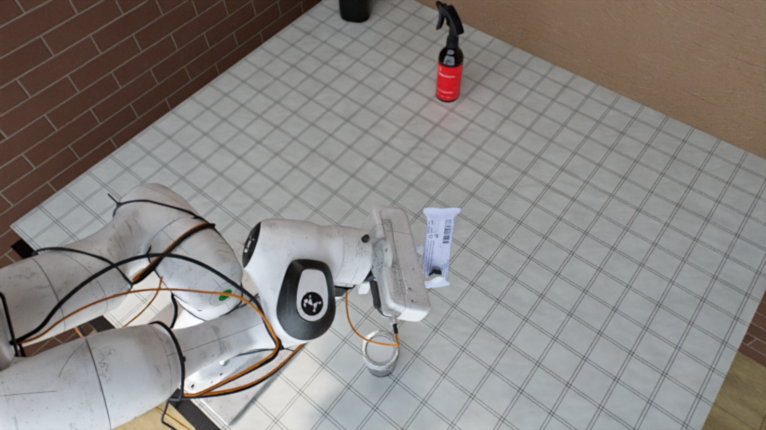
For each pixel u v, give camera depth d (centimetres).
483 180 136.4
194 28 176.5
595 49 147.3
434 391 107.5
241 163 141.2
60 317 71.0
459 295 118.9
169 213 84.3
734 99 132.5
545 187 134.7
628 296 117.9
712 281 119.5
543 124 146.4
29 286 68.8
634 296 117.9
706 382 107.5
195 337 75.4
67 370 57.8
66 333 201.9
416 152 142.0
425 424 104.1
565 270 121.8
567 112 148.7
